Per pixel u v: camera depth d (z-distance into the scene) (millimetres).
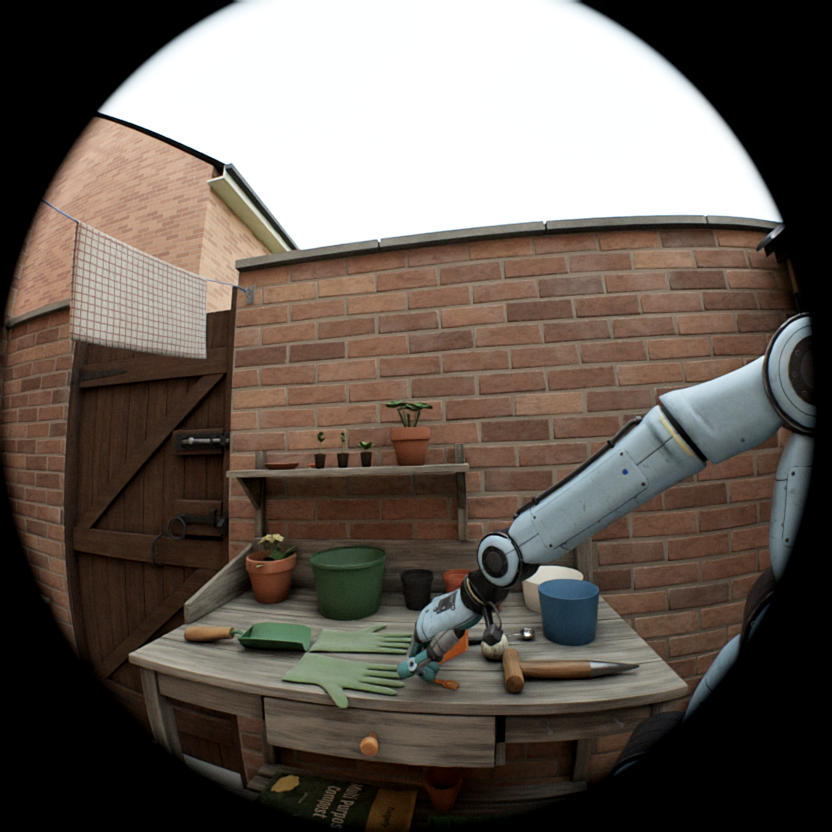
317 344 1285
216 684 617
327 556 1061
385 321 1257
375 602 938
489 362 1181
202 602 895
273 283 1351
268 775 987
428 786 867
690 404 355
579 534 439
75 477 1439
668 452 368
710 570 982
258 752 1112
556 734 541
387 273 1282
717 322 1079
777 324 1039
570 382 1131
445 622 554
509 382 1160
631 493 396
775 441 996
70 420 1437
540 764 974
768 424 303
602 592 1030
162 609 1270
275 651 732
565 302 1170
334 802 801
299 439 1245
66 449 1421
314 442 1235
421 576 1027
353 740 569
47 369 1507
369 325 1266
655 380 1089
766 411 304
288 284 1341
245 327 1345
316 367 1276
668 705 509
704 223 1099
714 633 948
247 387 1308
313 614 933
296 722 588
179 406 1375
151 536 1317
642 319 1120
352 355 1259
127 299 787
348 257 1317
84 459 1451
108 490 1381
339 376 1255
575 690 554
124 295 779
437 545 1095
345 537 1175
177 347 959
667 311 1111
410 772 1030
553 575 1013
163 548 1301
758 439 314
